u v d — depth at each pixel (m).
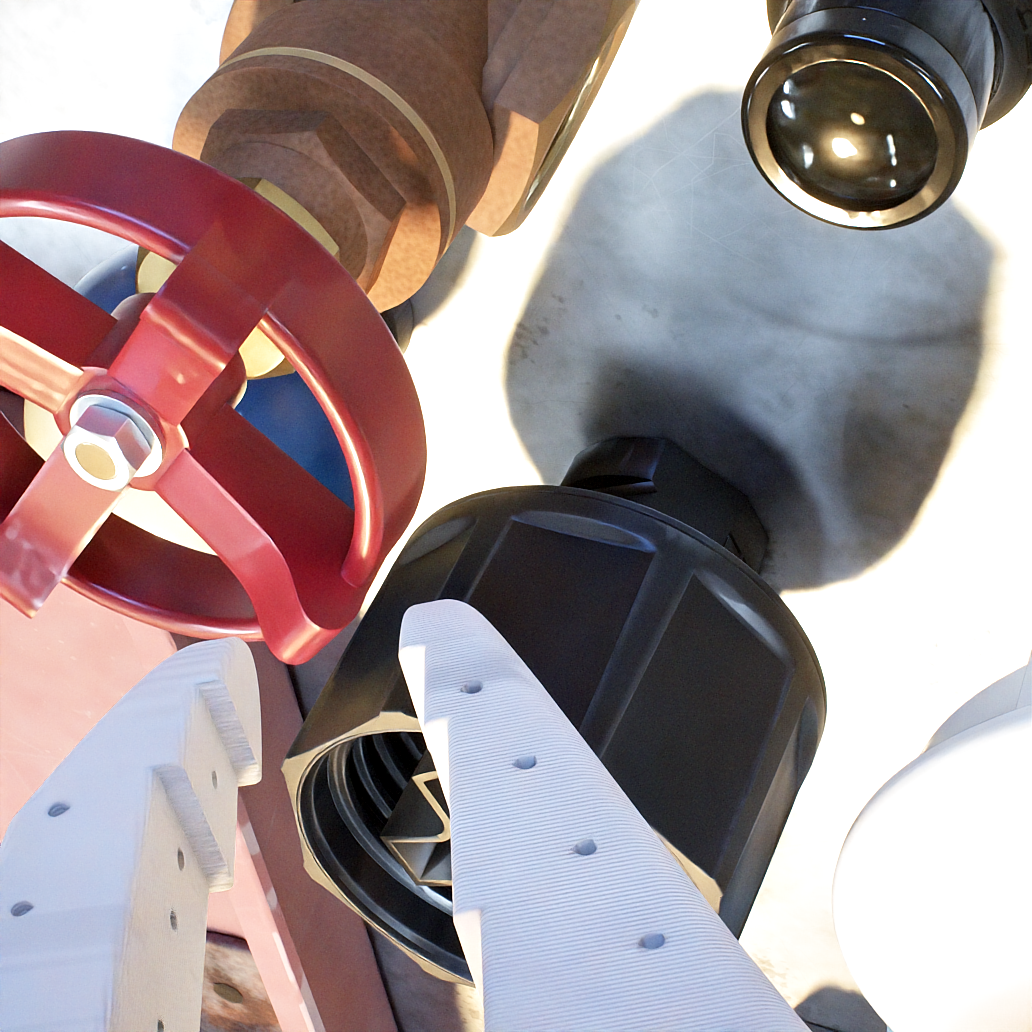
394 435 0.191
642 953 0.116
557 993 0.114
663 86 0.266
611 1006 0.112
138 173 0.181
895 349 0.282
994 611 0.311
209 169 0.183
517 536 0.278
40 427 0.281
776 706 0.276
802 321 0.285
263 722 0.378
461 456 0.333
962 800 0.220
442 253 0.231
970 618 0.314
